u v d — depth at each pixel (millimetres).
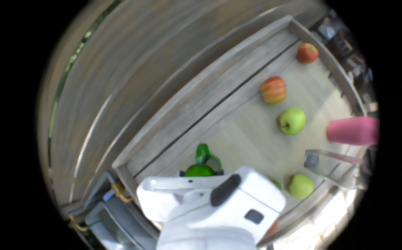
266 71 306
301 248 735
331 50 351
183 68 334
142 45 181
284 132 262
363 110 175
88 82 150
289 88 289
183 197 141
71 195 341
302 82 280
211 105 336
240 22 276
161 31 180
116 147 413
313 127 270
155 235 541
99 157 361
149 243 495
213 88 336
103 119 255
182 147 350
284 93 239
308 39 245
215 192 94
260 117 306
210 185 174
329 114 256
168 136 360
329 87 255
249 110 313
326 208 831
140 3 103
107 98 220
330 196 217
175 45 237
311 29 719
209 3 171
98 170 423
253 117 310
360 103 180
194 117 345
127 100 277
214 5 189
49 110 97
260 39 272
